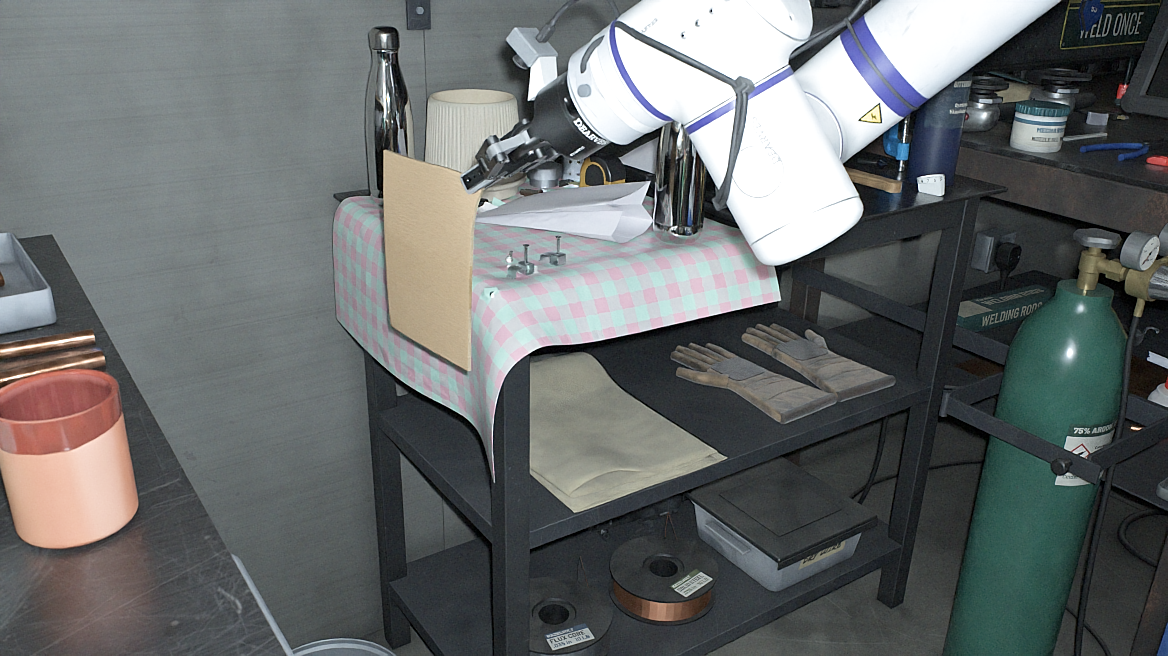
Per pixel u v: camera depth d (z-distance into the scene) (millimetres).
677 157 1274
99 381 691
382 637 1901
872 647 1910
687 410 1698
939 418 2808
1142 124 1980
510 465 1285
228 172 1451
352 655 1551
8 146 1278
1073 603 2050
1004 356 1805
